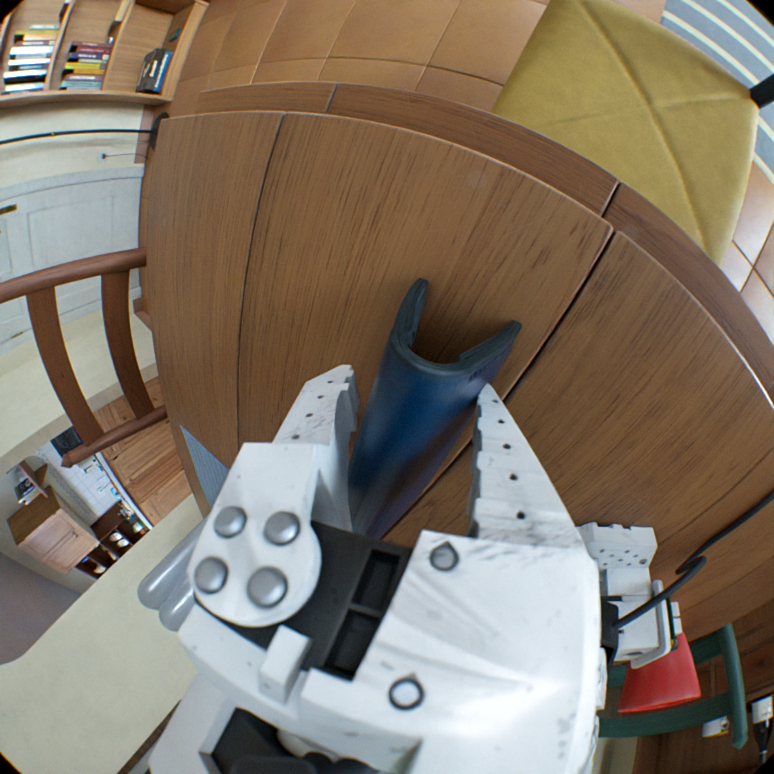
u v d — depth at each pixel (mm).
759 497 70
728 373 70
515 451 62
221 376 221
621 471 116
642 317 85
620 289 85
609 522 132
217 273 169
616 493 122
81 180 743
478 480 60
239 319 180
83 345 1259
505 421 72
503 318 113
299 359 172
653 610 87
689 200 191
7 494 809
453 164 90
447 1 320
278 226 134
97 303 1328
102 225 1074
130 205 1183
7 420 635
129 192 1114
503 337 83
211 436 290
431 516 191
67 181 660
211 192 139
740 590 88
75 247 966
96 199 926
